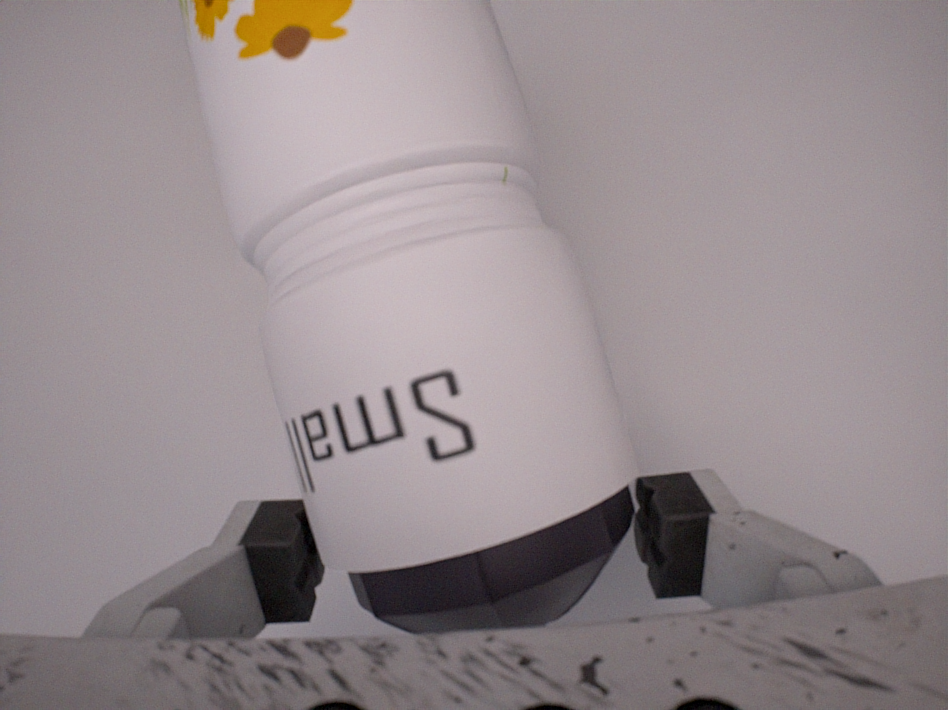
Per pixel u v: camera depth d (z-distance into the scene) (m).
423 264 0.089
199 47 0.103
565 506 0.090
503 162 0.102
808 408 0.231
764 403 0.232
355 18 0.091
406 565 0.089
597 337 0.107
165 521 0.231
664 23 0.273
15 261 0.259
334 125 0.090
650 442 0.231
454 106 0.094
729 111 0.262
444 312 0.089
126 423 0.240
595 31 0.273
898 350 0.235
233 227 0.107
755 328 0.239
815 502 0.223
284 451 0.235
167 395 0.242
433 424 0.088
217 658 0.066
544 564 0.091
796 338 0.238
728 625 0.065
